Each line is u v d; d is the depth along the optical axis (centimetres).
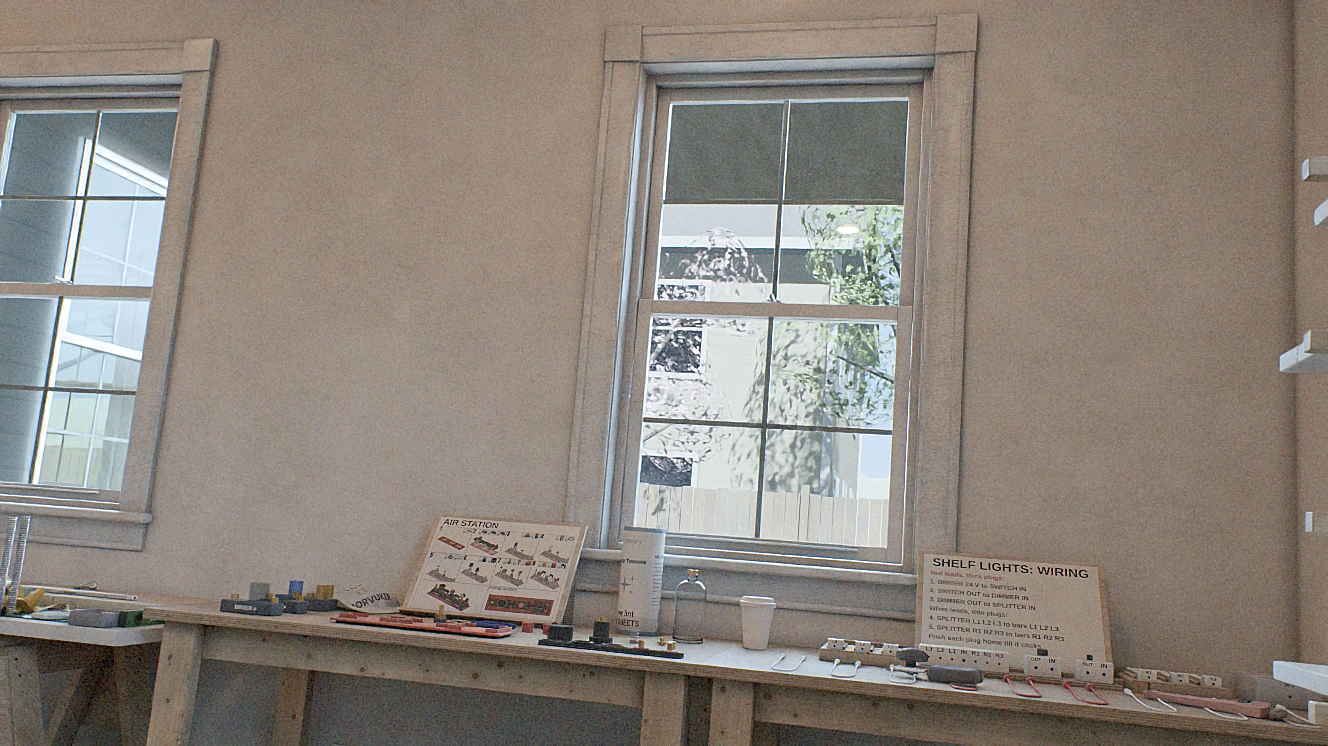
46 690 332.8
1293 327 272.2
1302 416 263.9
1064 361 282.9
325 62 347.7
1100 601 259.8
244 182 347.0
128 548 333.4
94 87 375.3
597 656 230.0
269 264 340.1
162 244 348.9
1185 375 275.9
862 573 280.6
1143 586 270.1
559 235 320.1
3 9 379.9
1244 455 269.9
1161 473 273.4
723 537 303.3
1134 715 205.7
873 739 278.1
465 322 322.2
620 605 281.4
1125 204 286.0
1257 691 231.9
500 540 297.2
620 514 311.4
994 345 287.4
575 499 304.2
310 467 325.6
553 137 325.7
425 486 316.5
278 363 333.7
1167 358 277.5
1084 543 274.7
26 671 274.9
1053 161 291.9
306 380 330.7
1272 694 231.2
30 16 376.8
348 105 343.2
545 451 310.2
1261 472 268.5
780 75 321.0
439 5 341.8
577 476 305.2
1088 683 234.6
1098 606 259.0
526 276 320.3
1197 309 277.8
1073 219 288.3
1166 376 276.8
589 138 323.1
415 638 239.6
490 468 313.0
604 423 306.4
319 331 332.4
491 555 294.3
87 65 366.7
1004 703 211.0
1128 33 293.1
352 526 319.5
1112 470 276.0
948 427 285.0
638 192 324.9
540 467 309.7
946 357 288.1
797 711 226.8
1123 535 273.0
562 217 320.8
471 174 329.8
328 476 323.8
